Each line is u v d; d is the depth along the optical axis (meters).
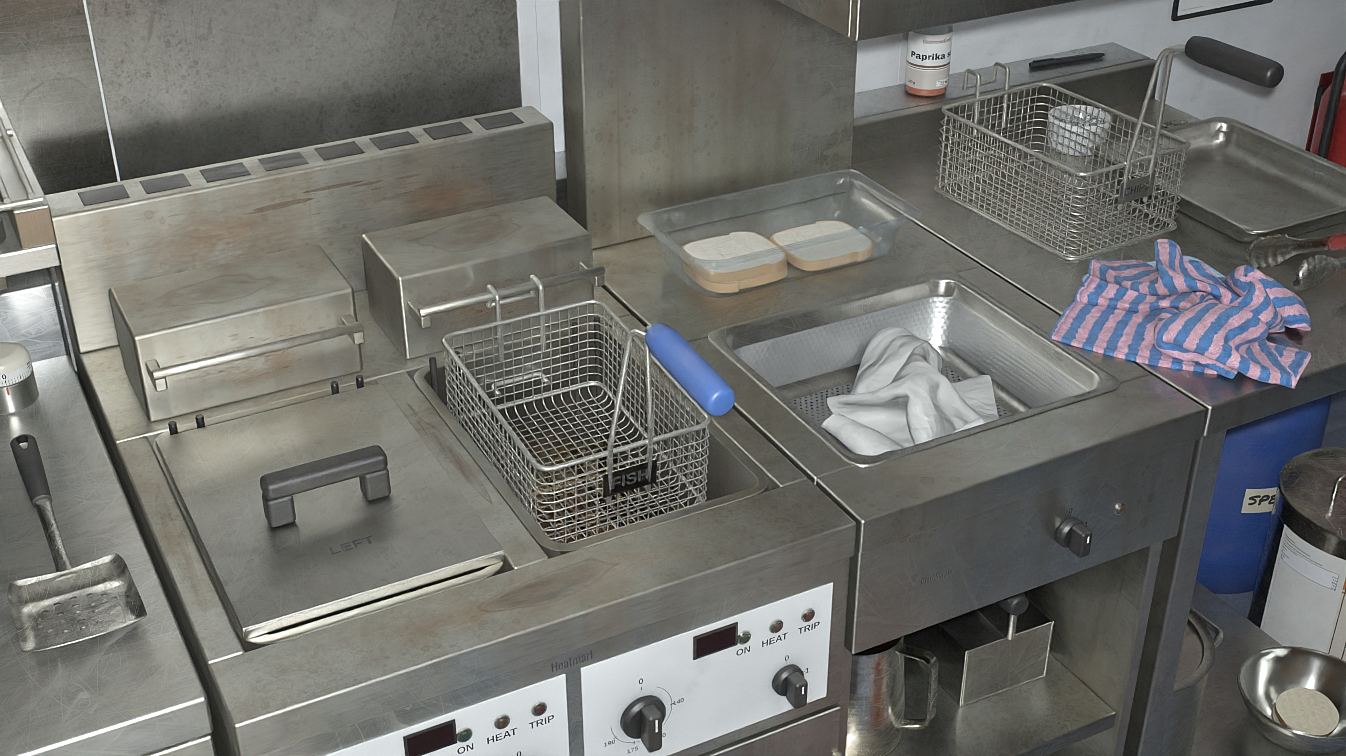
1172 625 1.910
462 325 1.806
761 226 2.098
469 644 1.368
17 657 1.356
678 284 1.954
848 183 2.186
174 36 1.860
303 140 1.992
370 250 1.814
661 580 1.444
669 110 1.997
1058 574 1.713
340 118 2.002
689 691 1.519
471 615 1.402
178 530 1.514
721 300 1.917
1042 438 1.648
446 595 1.427
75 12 1.796
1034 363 1.848
